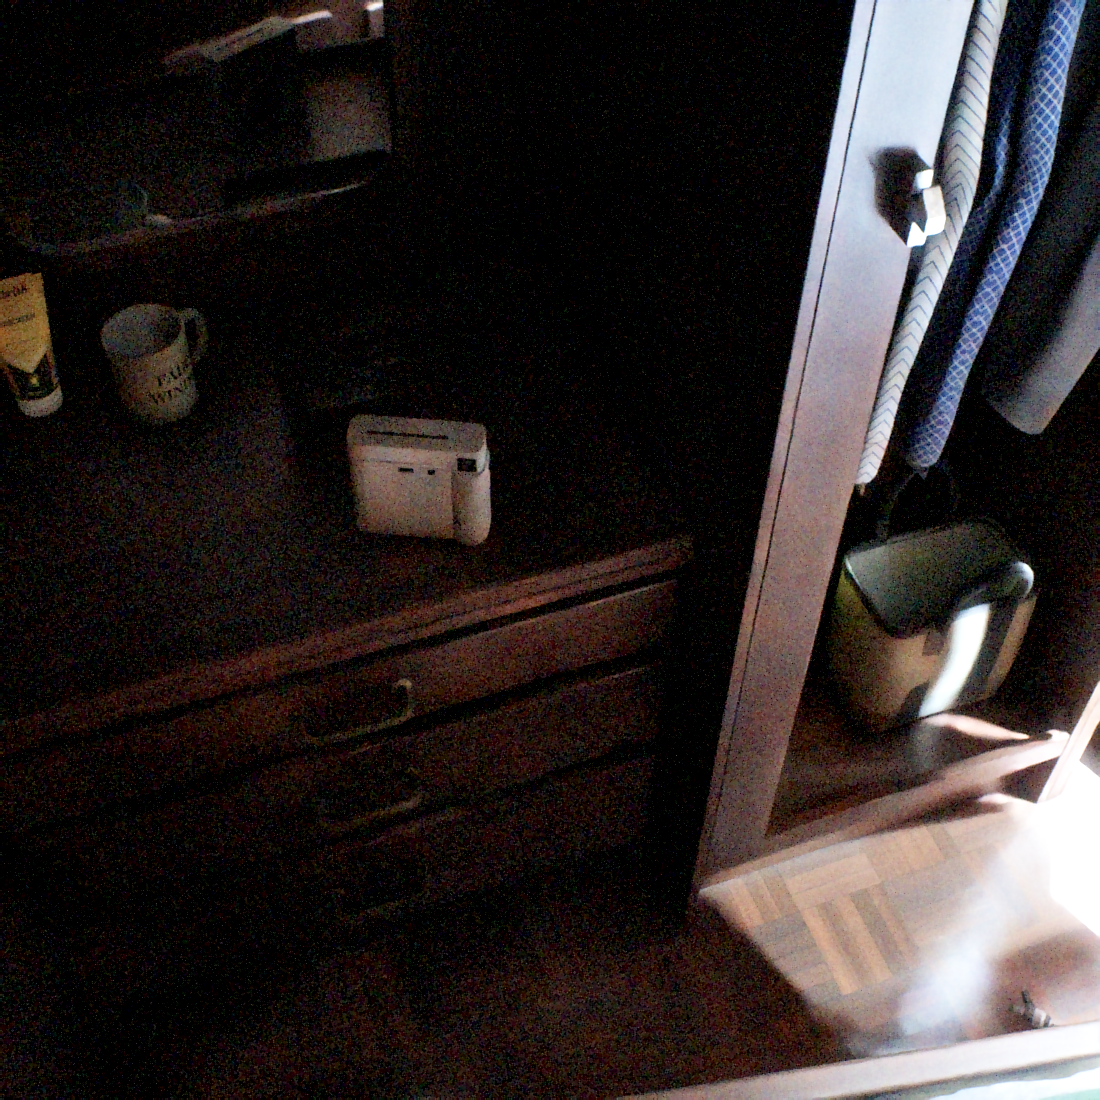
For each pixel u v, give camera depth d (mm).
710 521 1341
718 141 1111
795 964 1768
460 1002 1729
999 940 1793
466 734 1469
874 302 1076
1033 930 1803
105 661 1279
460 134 1537
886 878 1847
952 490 1745
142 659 1282
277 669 1281
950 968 1768
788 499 1220
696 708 1523
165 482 1423
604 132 1346
